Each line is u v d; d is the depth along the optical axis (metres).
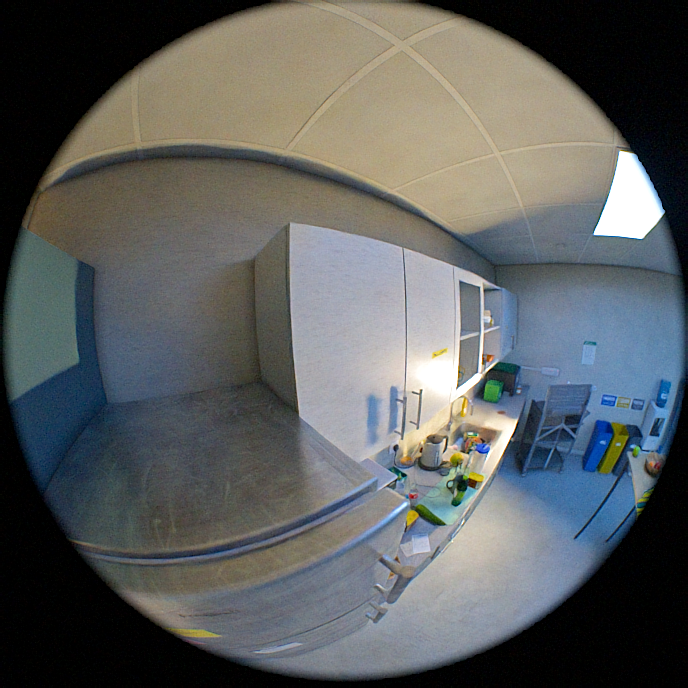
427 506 0.858
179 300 0.550
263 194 0.671
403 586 0.150
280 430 0.390
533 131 0.260
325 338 0.514
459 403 1.884
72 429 0.151
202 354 0.614
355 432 0.601
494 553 0.796
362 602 0.216
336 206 0.876
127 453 0.208
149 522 0.106
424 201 1.041
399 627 0.366
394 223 1.117
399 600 0.626
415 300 0.721
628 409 0.767
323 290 0.499
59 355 0.154
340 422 0.563
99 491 0.094
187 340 0.579
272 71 0.201
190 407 0.452
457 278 0.934
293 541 0.151
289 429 0.395
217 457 0.279
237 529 0.150
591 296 1.338
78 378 0.228
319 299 0.495
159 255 0.483
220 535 0.135
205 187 0.530
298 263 0.454
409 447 1.393
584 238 0.822
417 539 0.653
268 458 0.298
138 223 0.405
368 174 0.804
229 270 0.645
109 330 0.391
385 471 0.725
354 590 0.177
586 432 1.338
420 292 0.737
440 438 1.192
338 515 0.195
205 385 0.624
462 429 1.697
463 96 0.254
